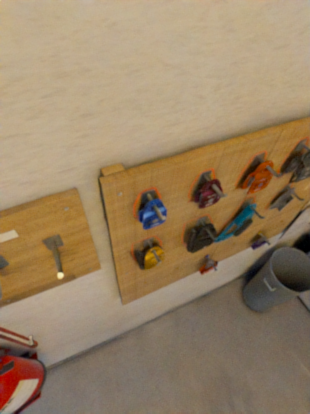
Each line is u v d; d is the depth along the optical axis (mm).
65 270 650
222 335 1856
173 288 1388
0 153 345
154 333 1852
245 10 339
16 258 518
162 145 477
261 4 345
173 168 479
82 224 527
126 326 1644
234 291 2065
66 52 285
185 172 507
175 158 474
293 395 1672
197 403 1601
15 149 352
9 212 421
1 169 365
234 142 509
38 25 255
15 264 533
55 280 669
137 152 462
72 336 1272
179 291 1512
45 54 276
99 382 1645
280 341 1837
